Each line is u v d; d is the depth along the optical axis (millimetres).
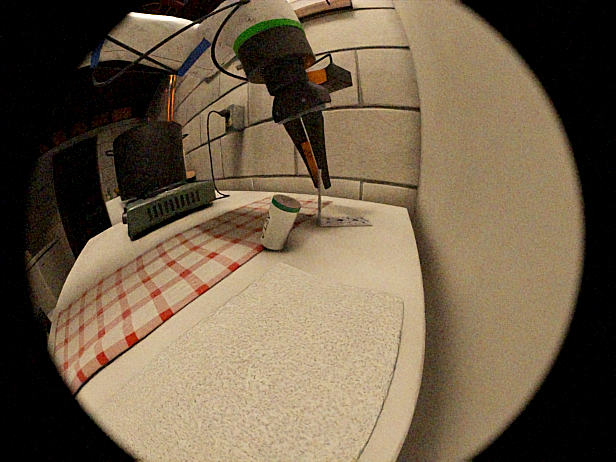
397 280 138
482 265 59
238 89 434
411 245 194
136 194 337
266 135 475
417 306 106
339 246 202
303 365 70
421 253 224
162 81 666
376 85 260
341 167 412
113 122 752
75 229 1075
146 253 183
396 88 240
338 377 61
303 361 72
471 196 82
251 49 95
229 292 133
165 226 303
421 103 215
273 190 559
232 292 133
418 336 81
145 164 327
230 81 427
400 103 257
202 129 620
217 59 129
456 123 89
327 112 357
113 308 78
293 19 71
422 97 195
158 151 352
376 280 141
